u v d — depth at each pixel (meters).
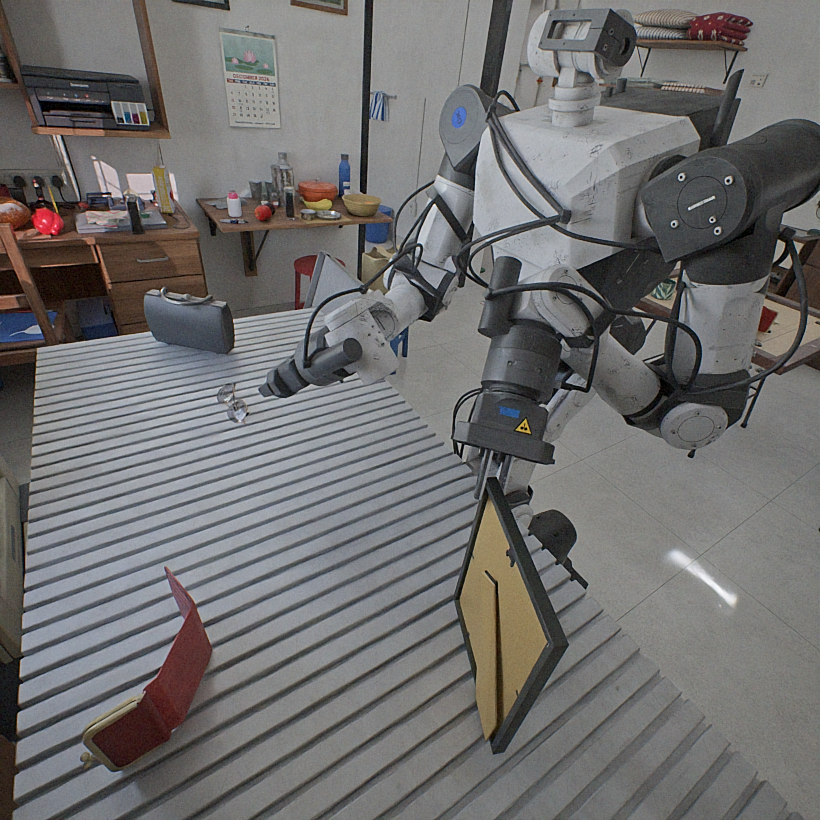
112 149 2.124
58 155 2.029
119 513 0.749
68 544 0.694
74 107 1.846
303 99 2.438
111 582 0.652
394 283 0.859
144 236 1.881
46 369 1.045
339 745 0.523
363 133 2.693
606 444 2.269
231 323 1.156
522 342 0.528
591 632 0.666
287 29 2.240
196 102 2.199
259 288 2.863
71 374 1.040
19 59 1.792
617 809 0.502
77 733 0.507
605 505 1.926
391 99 4.078
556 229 0.569
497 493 0.518
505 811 0.497
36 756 0.488
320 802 0.481
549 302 0.518
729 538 1.846
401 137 4.089
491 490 0.521
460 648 0.640
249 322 1.331
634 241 0.576
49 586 0.638
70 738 0.503
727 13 3.122
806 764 1.219
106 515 0.753
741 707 1.320
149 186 2.276
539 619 0.406
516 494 0.977
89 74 1.769
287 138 2.496
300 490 0.830
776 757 1.225
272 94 2.340
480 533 0.576
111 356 1.115
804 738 1.270
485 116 0.699
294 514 0.785
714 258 0.494
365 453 0.928
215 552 0.709
